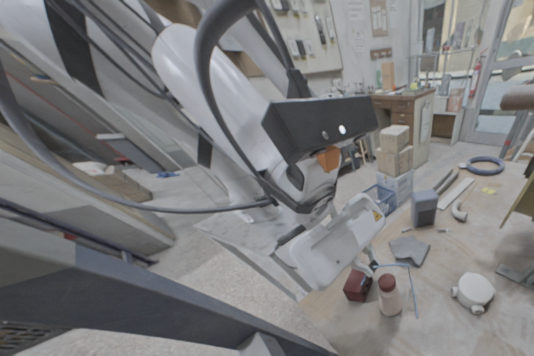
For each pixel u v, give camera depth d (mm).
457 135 3378
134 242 1817
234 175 526
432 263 450
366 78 2779
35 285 103
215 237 649
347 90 2632
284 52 115
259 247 546
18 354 1343
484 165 789
